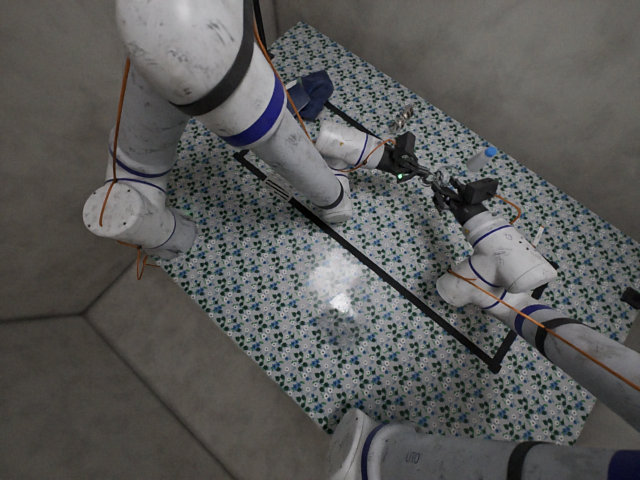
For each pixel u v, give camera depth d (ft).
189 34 0.692
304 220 2.946
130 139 1.736
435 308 2.692
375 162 2.212
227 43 0.762
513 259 1.661
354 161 2.233
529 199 3.033
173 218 2.531
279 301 2.703
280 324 2.641
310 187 1.765
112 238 2.008
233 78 0.832
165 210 2.423
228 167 3.123
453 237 2.901
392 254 2.845
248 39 0.836
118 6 0.685
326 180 1.822
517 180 3.100
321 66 3.555
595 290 2.749
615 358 1.139
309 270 2.792
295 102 3.119
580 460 0.684
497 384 2.500
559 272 2.800
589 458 0.675
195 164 3.132
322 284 2.753
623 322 2.660
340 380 2.504
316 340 2.602
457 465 0.978
